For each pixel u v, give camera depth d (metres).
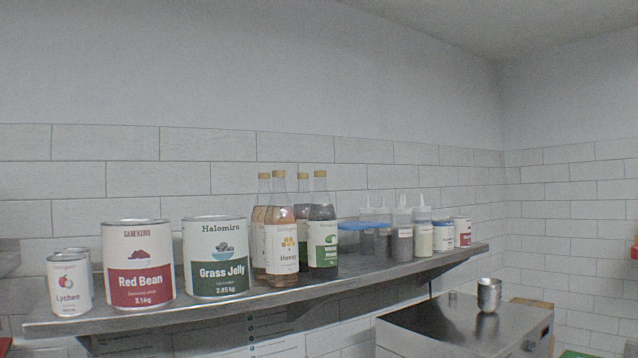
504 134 1.945
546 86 1.701
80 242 0.788
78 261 0.577
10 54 0.681
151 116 0.908
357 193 1.306
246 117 1.071
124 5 0.857
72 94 0.784
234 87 1.051
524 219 1.844
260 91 1.100
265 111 1.108
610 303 1.400
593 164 1.503
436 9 1.339
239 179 1.052
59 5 0.750
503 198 1.927
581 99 1.538
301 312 1.065
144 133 0.896
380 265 1.031
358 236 1.301
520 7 1.262
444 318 1.082
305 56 1.201
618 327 1.350
